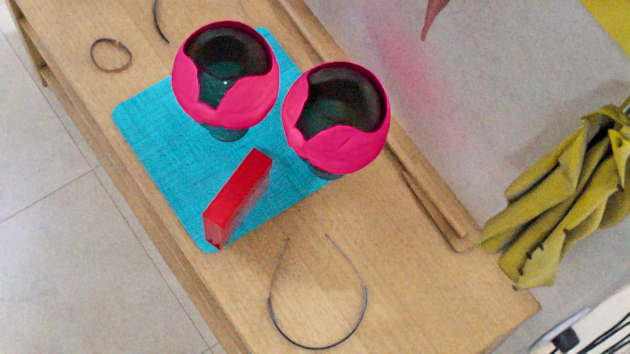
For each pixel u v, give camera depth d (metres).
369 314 1.297
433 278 1.316
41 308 1.760
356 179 1.362
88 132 1.796
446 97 1.225
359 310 1.299
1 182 1.840
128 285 1.777
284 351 1.279
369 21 1.303
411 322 1.295
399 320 1.295
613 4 0.815
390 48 1.291
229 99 1.197
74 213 1.822
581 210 0.921
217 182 1.355
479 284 1.314
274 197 1.348
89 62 1.417
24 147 1.865
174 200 1.344
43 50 1.654
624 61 0.874
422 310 1.300
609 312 1.775
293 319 1.293
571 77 0.961
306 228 1.337
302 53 1.428
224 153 1.370
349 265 1.320
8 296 1.766
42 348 1.735
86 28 1.436
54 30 1.434
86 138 1.792
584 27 0.899
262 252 1.324
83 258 1.793
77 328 1.748
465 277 1.317
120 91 1.402
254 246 1.327
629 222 1.011
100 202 1.830
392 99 1.377
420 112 1.318
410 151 1.378
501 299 1.307
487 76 1.105
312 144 1.188
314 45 1.421
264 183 1.311
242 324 1.290
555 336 1.434
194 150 1.370
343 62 1.236
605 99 0.931
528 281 1.098
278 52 1.425
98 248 1.800
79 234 1.808
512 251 1.068
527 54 1.008
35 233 1.807
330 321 1.293
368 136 1.195
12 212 1.821
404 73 1.295
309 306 1.300
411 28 1.206
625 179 0.922
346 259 1.323
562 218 0.960
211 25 1.258
